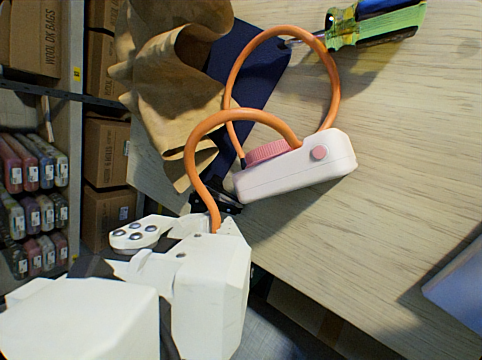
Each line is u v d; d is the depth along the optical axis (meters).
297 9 0.194
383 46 0.163
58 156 1.198
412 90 0.156
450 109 0.146
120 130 1.421
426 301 0.165
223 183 0.263
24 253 1.216
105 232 1.584
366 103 0.173
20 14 0.973
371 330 0.189
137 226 0.107
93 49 1.323
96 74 1.336
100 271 0.064
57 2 1.064
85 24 1.344
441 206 0.154
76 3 1.037
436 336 0.164
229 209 0.231
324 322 0.623
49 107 1.325
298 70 0.199
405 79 0.158
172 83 0.219
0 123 1.365
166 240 0.110
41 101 1.356
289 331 0.333
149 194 0.353
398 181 0.166
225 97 0.221
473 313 0.142
